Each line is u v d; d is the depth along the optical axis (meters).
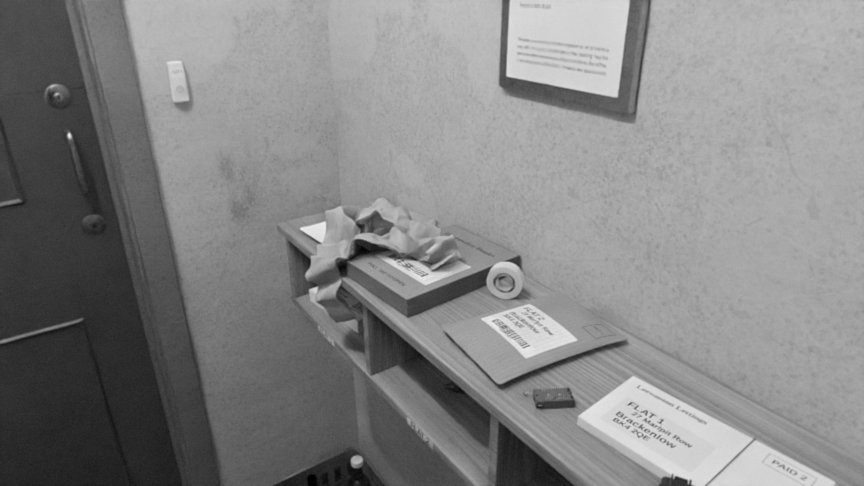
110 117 1.168
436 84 1.078
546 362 0.752
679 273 0.749
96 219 1.312
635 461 0.613
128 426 1.525
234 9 1.245
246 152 1.363
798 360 0.650
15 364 1.322
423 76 1.106
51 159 1.228
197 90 1.257
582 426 0.658
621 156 0.779
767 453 0.607
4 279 1.253
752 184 0.645
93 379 1.432
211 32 1.234
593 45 0.757
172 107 1.241
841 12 0.539
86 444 1.477
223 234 1.398
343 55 1.345
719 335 0.723
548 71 0.831
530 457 0.787
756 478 0.577
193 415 1.499
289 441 1.727
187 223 1.341
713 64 0.648
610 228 0.824
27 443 1.395
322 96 1.422
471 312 0.885
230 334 1.499
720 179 0.673
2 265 1.242
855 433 0.619
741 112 0.635
